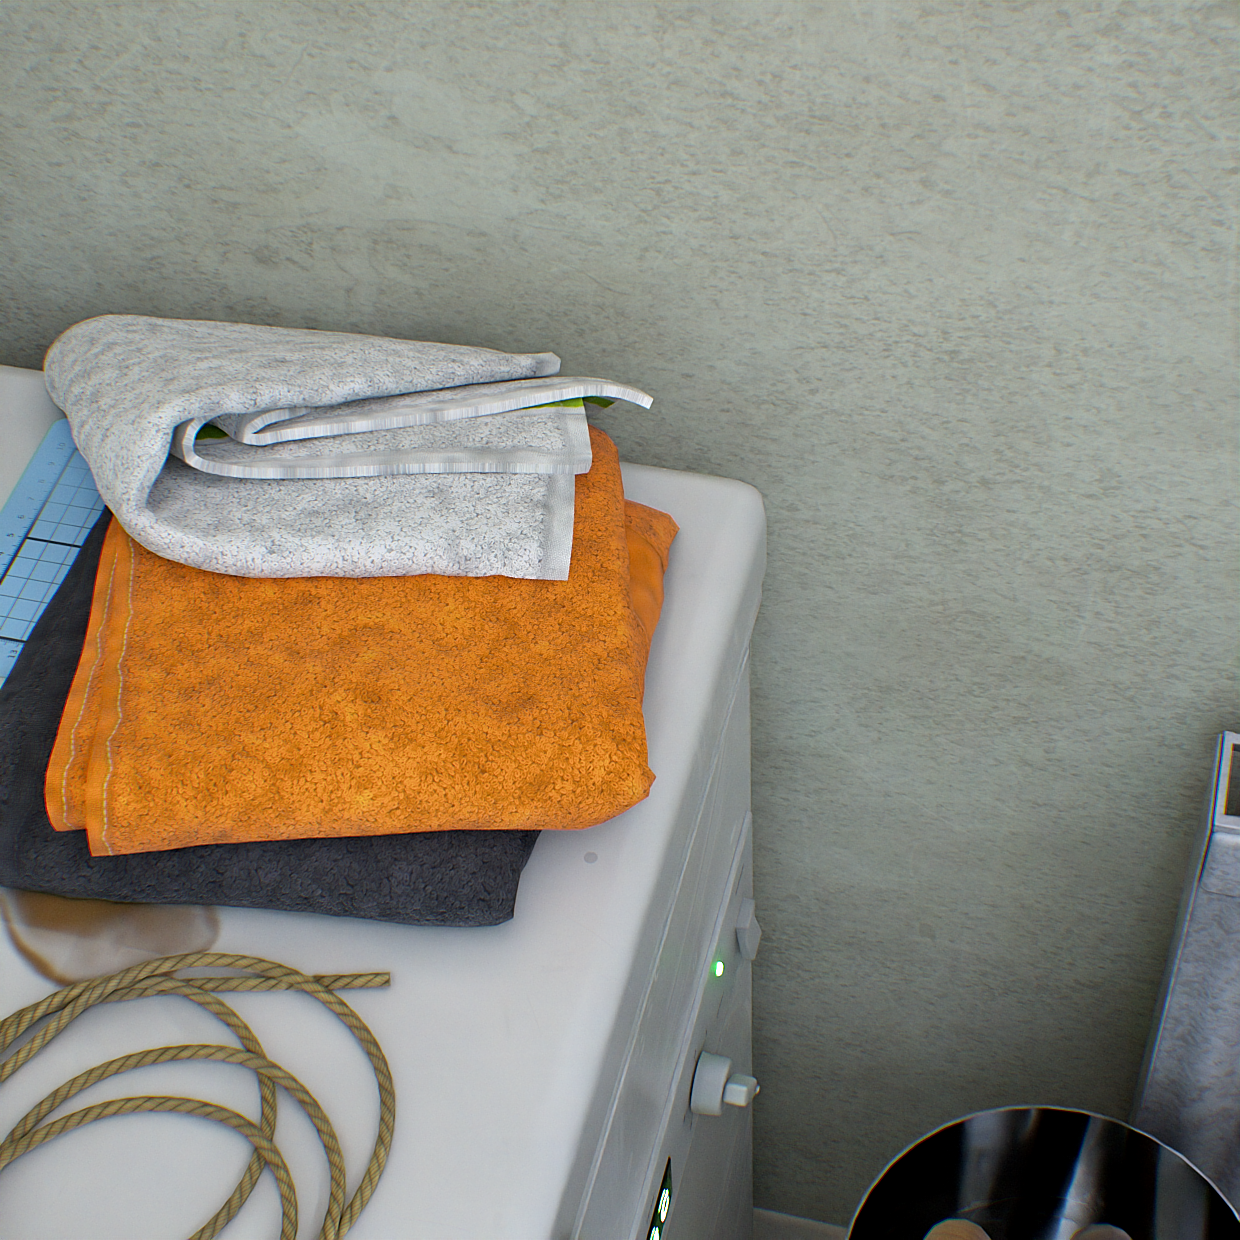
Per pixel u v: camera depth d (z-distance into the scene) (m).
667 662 0.888
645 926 0.830
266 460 0.855
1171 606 1.037
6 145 1.011
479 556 0.828
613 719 0.795
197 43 0.942
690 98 0.899
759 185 0.922
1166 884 1.185
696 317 0.982
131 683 0.809
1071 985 1.273
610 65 0.897
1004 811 1.175
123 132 0.988
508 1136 0.763
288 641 0.815
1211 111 0.844
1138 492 0.991
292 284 1.029
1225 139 0.851
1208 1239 1.170
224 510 0.845
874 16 0.851
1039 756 1.136
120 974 0.793
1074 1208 1.241
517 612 0.825
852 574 1.075
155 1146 0.767
